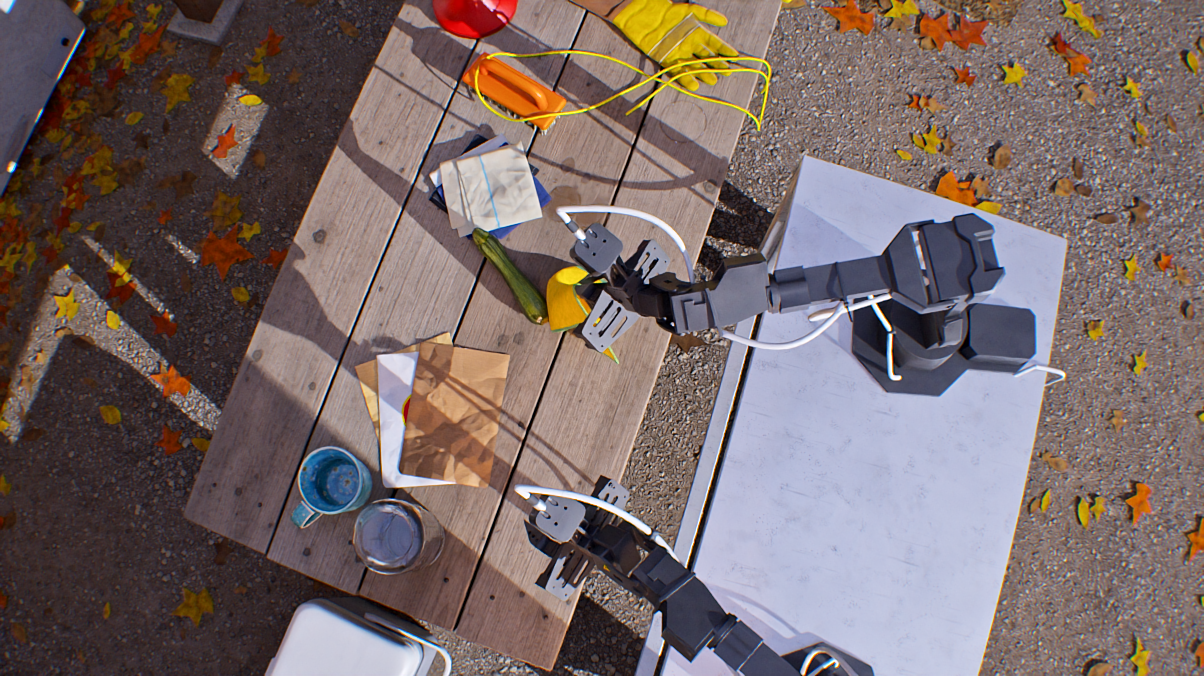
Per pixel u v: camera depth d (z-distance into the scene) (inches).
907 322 53.53
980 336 54.34
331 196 56.43
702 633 37.68
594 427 53.02
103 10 96.02
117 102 93.13
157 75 93.76
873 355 56.09
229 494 52.78
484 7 57.07
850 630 53.05
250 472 53.02
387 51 58.44
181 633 81.55
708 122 56.71
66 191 91.22
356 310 54.86
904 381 55.70
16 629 81.77
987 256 40.30
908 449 55.18
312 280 55.34
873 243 57.94
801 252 57.94
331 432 53.39
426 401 53.44
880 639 52.87
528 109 55.43
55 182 91.64
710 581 53.96
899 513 54.40
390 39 58.62
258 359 54.42
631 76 57.51
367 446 53.16
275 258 88.84
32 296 88.96
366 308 54.87
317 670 67.91
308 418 53.60
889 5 92.88
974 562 53.59
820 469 55.12
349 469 52.65
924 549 53.89
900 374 55.80
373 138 57.15
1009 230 57.89
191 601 82.19
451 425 53.11
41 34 86.88
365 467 51.94
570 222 41.33
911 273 40.18
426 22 58.80
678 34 57.26
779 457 55.35
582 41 58.13
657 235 55.27
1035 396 55.57
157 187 90.88
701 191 55.77
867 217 58.31
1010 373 55.78
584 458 52.68
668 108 56.97
